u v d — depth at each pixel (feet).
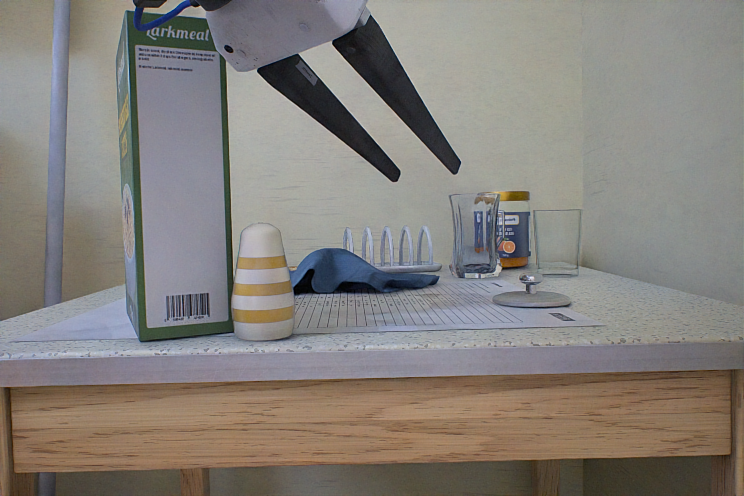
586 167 3.256
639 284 2.225
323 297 2.046
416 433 1.428
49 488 2.838
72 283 3.324
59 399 1.416
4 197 3.295
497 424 1.429
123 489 3.389
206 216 1.422
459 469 3.402
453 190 3.317
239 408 1.421
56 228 2.965
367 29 1.134
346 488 3.401
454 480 3.405
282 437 1.426
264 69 1.292
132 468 1.426
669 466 2.434
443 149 1.361
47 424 1.419
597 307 1.733
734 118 1.962
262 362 1.300
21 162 3.286
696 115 2.183
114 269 3.322
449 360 1.303
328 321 1.590
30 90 3.266
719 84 2.039
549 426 1.431
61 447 1.422
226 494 3.396
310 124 3.290
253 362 1.299
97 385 1.415
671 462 2.417
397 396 1.423
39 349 1.335
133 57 1.344
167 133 1.380
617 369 1.308
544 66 3.286
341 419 1.425
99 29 3.252
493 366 1.305
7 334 1.519
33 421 1.418
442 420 1.427
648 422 1.433
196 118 1.404
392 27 3.267
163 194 1.382
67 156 3.286
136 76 1.348
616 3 2.834
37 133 3.278
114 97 3.272
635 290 2.068
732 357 1.309
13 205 3.298
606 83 2.969
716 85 2.056
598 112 3.076
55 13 3.078
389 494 3.405
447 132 3.300
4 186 3.292
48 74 3.262
